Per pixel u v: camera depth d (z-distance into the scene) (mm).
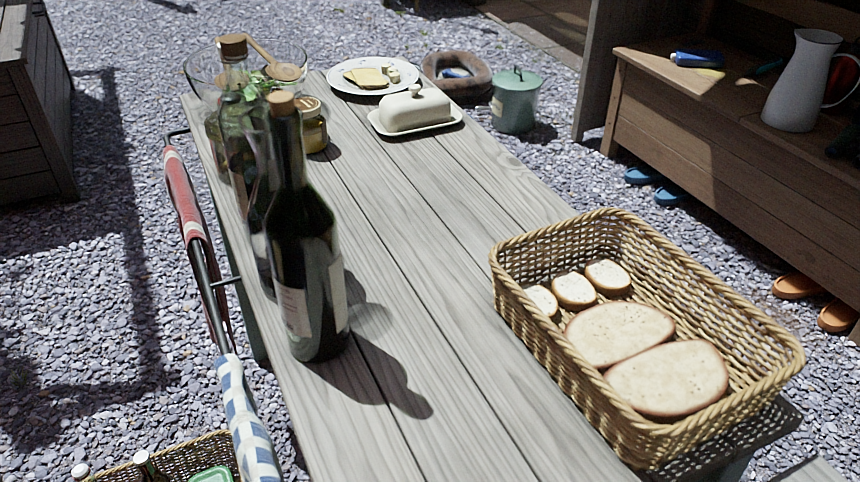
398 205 967
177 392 1630
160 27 3737
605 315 752
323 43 3546
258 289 814
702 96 1997
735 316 694
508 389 689
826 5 1937
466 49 3525
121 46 3506
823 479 628
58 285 1953
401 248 883
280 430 1540
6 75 1972
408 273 841
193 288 1933
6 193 2172
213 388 1628
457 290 815
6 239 2110
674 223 2214
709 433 620
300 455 1474
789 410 670
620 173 2477
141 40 3574
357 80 1280
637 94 2308
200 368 1679
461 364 718
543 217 944
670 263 765
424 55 3424
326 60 3363
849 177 1626
